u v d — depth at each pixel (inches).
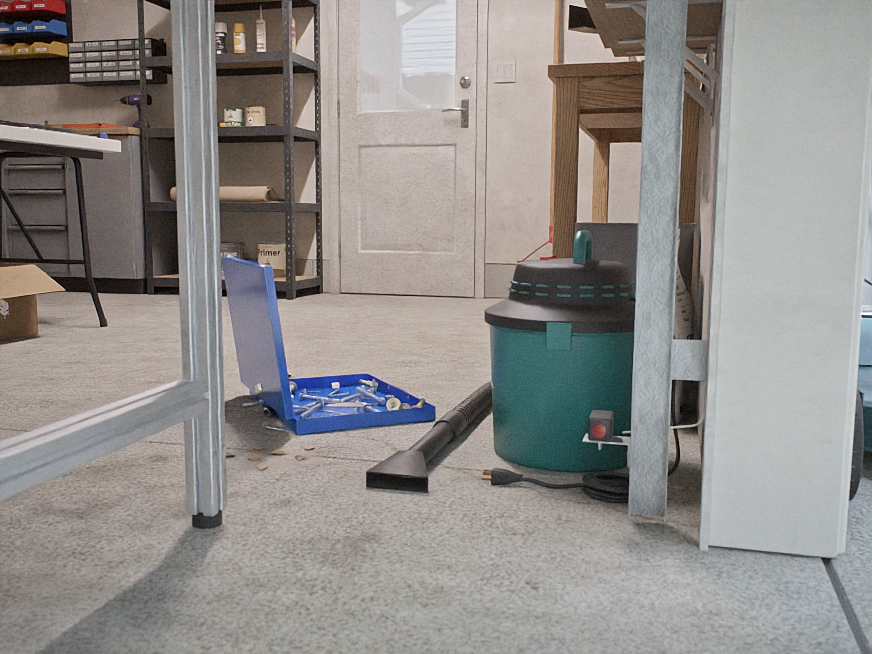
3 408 79.07
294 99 192.71
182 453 64.73
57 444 35.78
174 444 67.53
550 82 177.56
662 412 49.98
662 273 49.04
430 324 142.10
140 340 121.81
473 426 73.69
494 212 183.91
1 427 72.10
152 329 133.39
